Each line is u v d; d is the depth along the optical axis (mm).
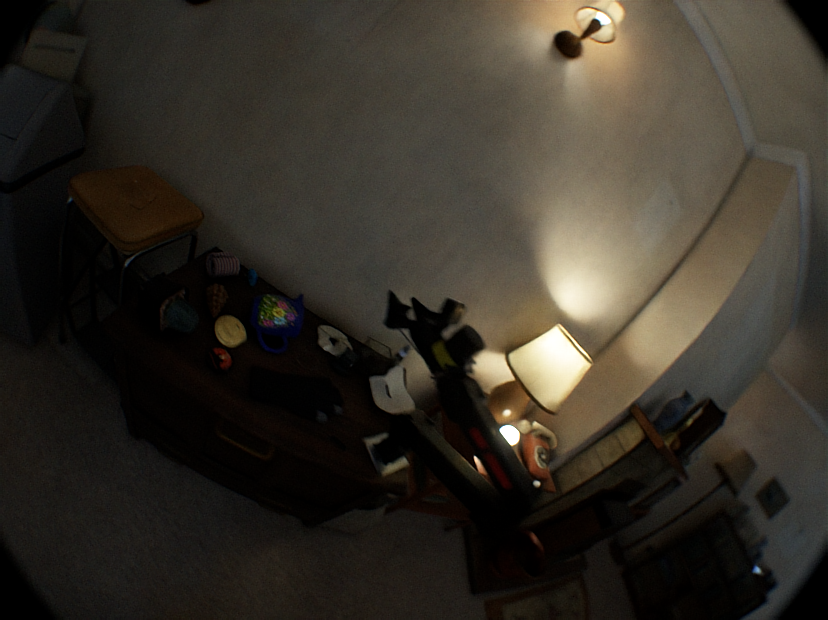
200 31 413
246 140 629
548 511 962
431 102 619
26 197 185
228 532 543
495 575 888
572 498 914
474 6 467
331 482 556
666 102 551
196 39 425
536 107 619
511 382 901
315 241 796
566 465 951
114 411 513
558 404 776
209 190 686
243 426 411
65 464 269
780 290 608
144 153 579
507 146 679
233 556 491
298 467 524
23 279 246
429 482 988
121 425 508
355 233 791
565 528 1012
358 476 494
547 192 743
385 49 537
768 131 380
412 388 1093
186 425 467
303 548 658
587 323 980
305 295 880
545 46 519
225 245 778
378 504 793
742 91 381
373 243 808
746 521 698
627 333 974
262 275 838
